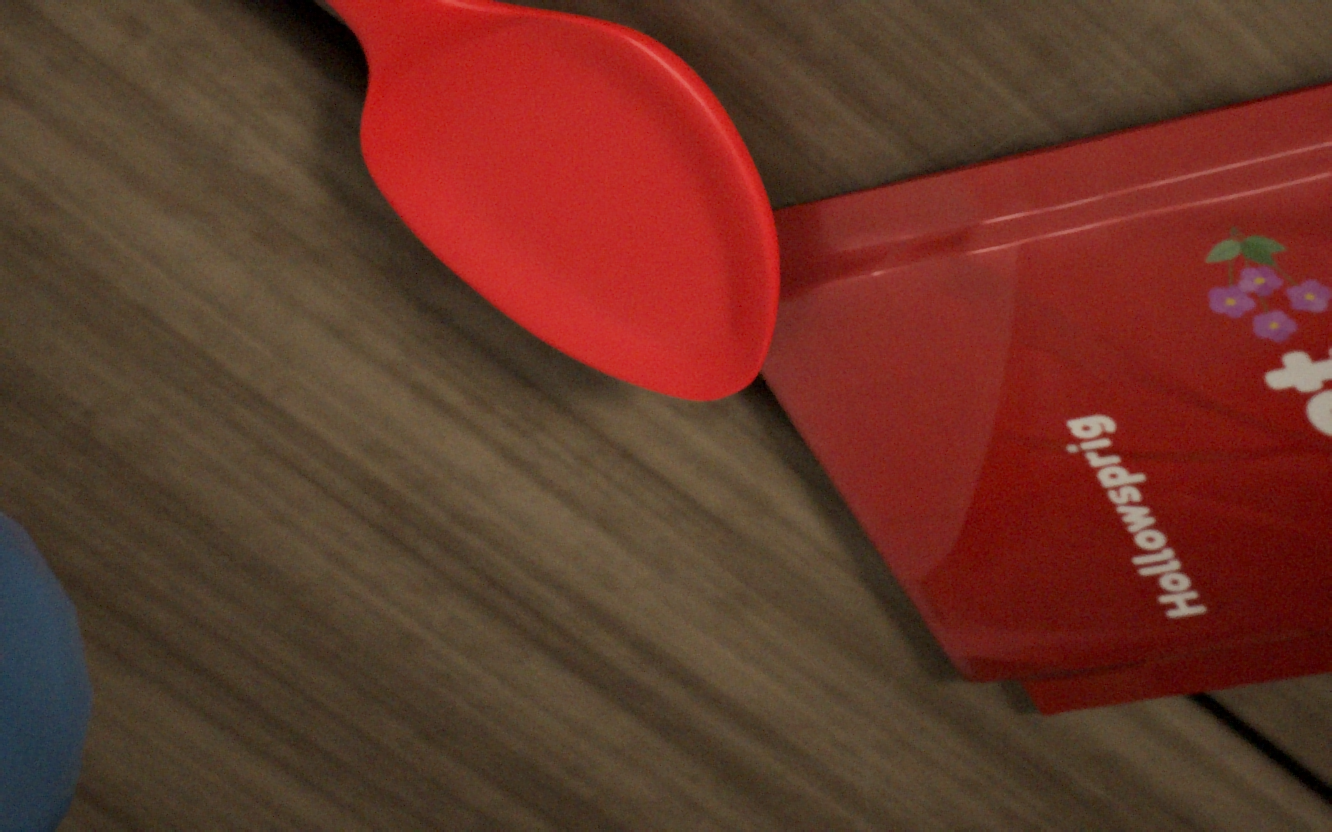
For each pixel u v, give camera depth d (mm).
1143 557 301
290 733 354
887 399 294
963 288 283
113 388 322
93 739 363
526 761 349
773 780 342
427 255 300
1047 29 268
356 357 311
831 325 289
